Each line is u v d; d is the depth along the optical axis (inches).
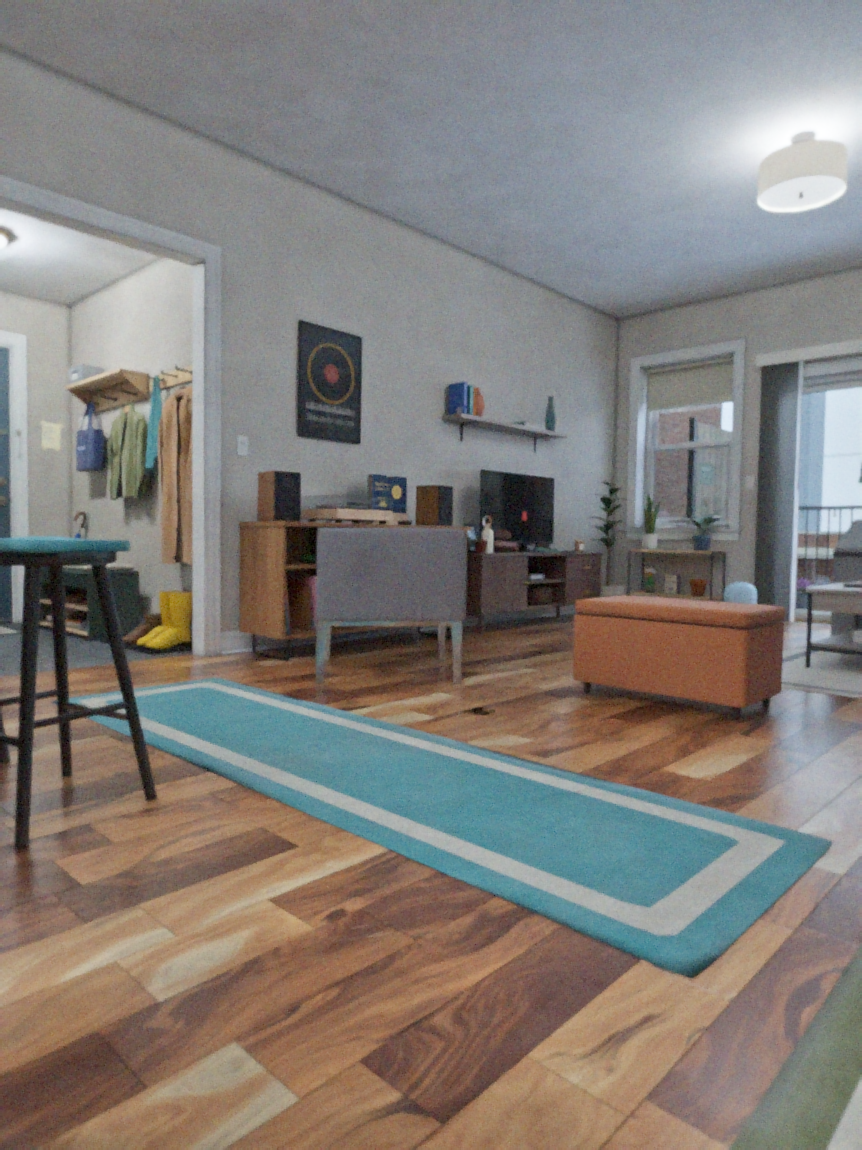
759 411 251.03
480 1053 38.99
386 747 94.91
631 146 160.98
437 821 70.47
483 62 133.25
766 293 248.58
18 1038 39.65
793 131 154.22
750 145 159.90
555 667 156.58
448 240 213.29
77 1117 34.35
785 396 242.42
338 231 186.64
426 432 212.58
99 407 212.47
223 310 164.38
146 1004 42.66
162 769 85.21
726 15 120.49
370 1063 38.14
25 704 65.18
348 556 134.46
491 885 57.66
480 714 113.93
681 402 274.88
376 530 134.97
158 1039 39.72
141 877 58.40
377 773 84.46
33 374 220.35
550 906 54.48
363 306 193.59
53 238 174.95
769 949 49.33
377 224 195.91
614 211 192.95
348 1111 34.94
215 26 124.79
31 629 66.22
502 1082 36.94
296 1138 33.33
